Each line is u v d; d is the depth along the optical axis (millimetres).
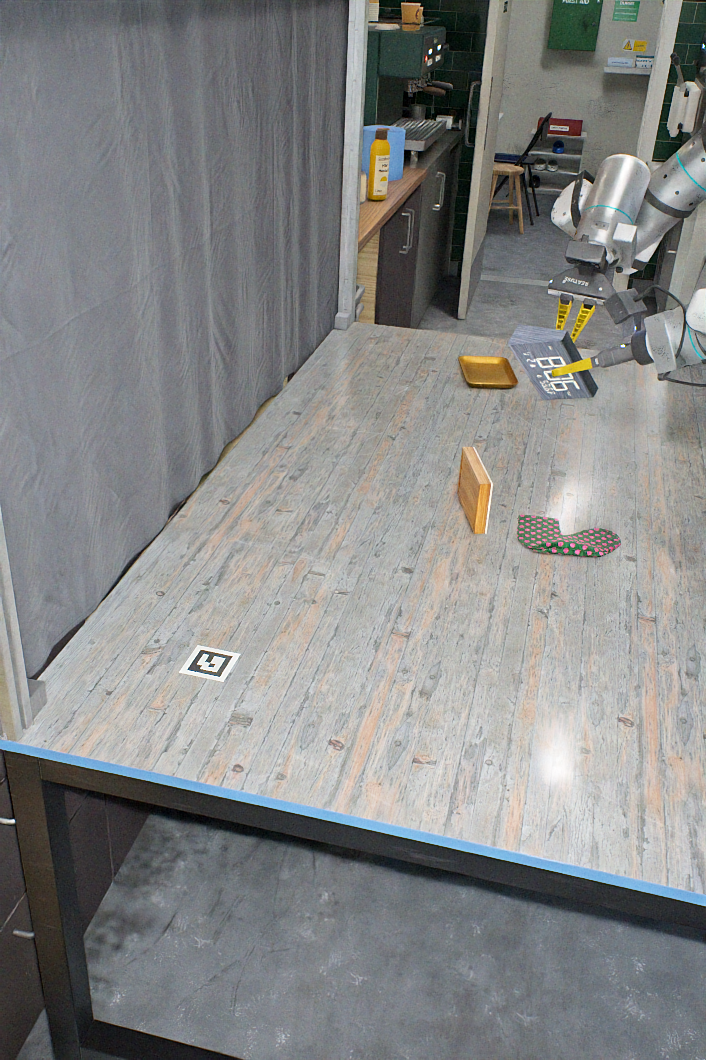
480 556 1675
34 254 1185
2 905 1517
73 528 1387
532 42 8551
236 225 1846
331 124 2365
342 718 1300
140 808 2060
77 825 1751
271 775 1203
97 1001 1862
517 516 1804
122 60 1330
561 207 1947
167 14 1446
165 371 1644
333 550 1672
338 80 2378
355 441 2060
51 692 1321
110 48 1288
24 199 1147
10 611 1167
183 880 2109
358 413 2190
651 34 8328
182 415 1726
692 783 1224
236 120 1776
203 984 1900
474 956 1978
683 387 2412
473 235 5329
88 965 1926
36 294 1201
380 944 1992
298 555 1653
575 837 1139
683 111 5194
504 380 2396
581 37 8309
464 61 5741
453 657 1425
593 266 1776
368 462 1975
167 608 1502
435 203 5088
